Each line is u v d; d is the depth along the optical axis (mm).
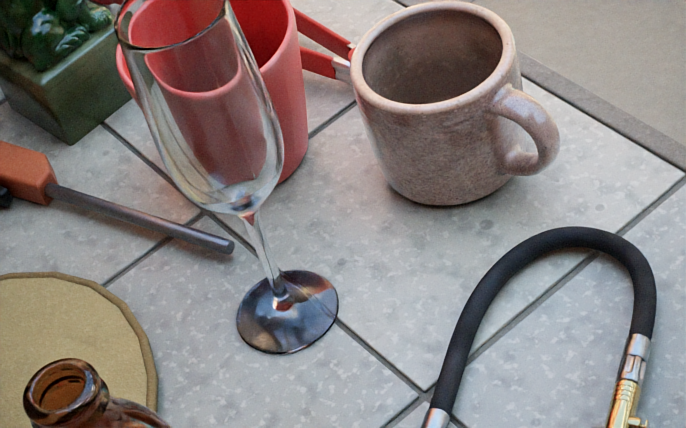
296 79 813
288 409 737
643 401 695
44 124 926
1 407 768
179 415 750
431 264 784
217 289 805
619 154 810
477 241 788
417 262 787
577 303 744
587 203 790
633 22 2238
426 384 729
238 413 742
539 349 729
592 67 2188
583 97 847
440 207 811
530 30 2278
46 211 880
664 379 701
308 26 918
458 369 720
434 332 751
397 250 796
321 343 762
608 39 2224
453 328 750
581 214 785
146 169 887
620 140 817
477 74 832
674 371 703
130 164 893
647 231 767
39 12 877
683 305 729
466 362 737
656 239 762
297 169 858
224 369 764
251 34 860
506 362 728
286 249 815
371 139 797
